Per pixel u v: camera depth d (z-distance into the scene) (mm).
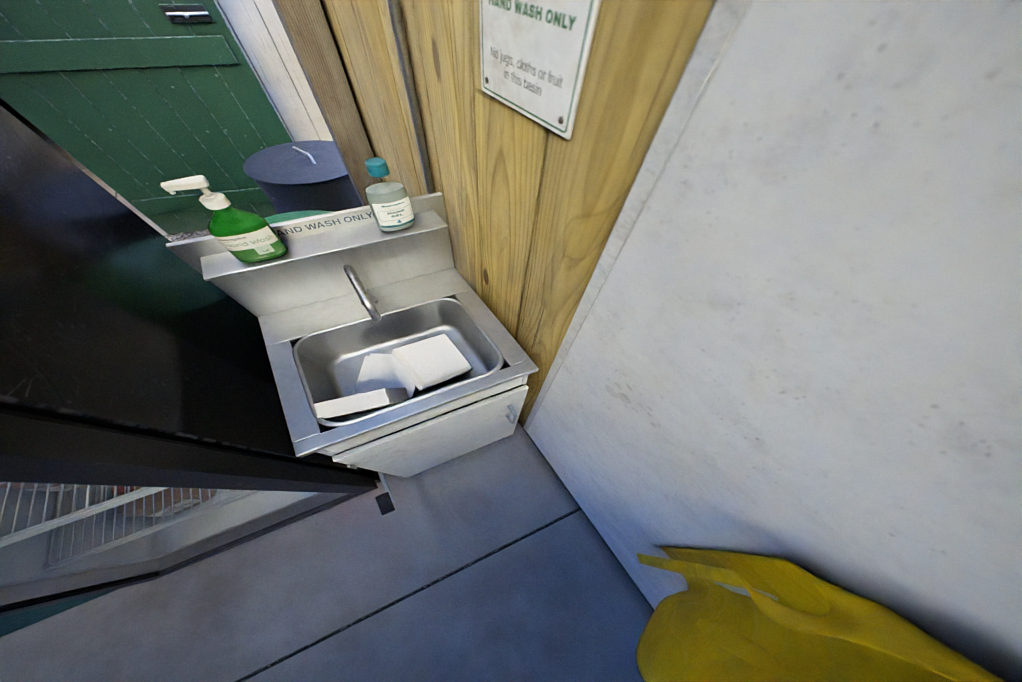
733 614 534
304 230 617
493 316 780
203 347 642
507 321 878
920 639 267
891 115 165
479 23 394
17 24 1291
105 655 989
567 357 651
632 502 741
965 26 137
